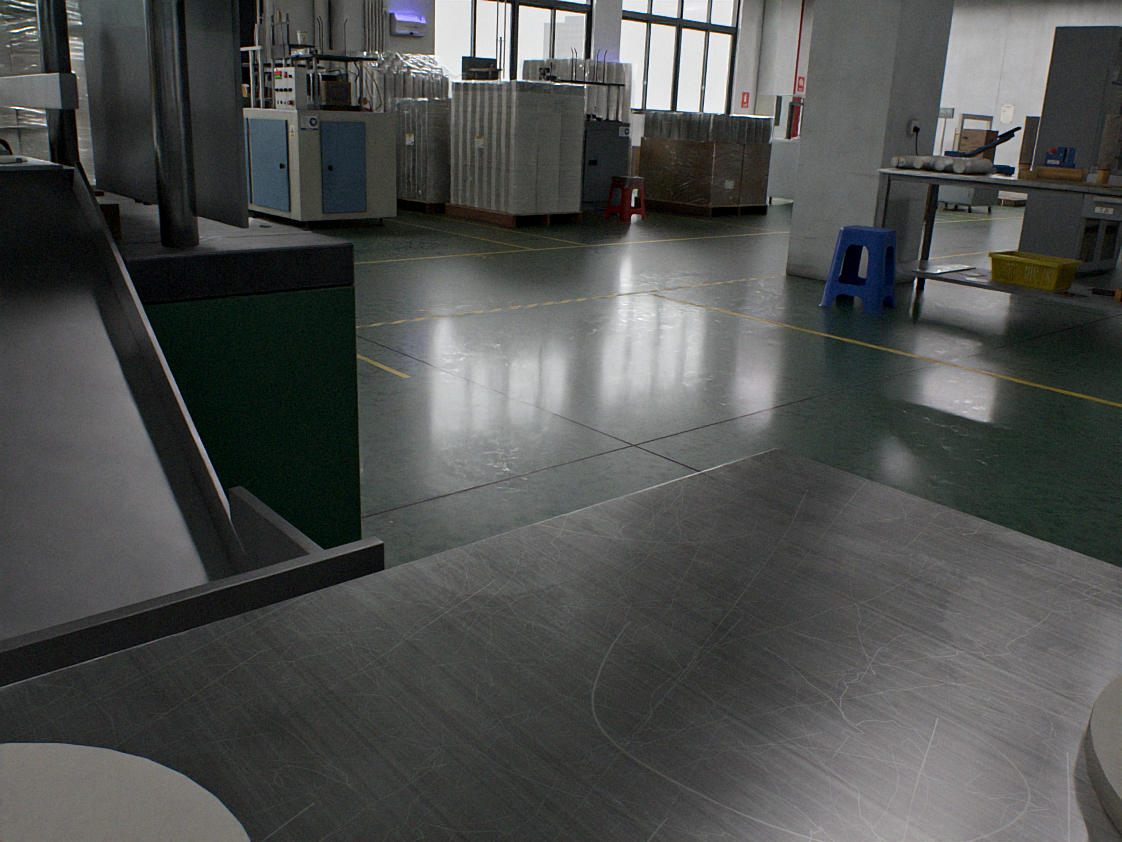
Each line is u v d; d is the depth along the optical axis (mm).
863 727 356
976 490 2752
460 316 4785
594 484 2674
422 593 443
